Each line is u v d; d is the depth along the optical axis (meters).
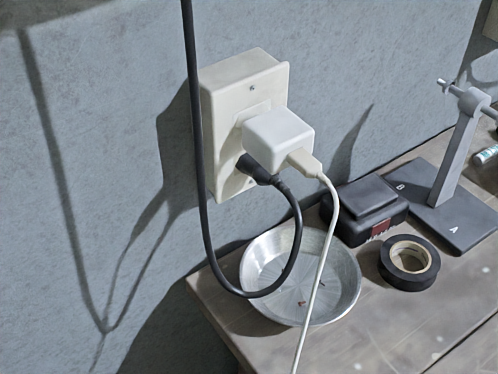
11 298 0.457
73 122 0.392
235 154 0.460
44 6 0.331
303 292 0.544
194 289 0.564
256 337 0.525
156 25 0.386
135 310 0.573
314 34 0.490
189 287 0.572
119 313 0.560
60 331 0.520
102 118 0.405
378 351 0.515
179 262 0.570
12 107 0.357
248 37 0.445
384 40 0.557
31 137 0.379
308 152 0.408
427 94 0.676
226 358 0.774
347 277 0.545
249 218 0.600
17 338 0.490
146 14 0.376
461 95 0.545
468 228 0.605
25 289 0.460
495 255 0.594
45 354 0.527
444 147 0.719
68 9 0.341
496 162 0.698
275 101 0.450
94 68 0.377
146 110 0.426
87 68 0.373
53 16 0.338
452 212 0.622
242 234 0.611
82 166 0.420
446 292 0.561
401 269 0.557
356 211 0.579
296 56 0.492
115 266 0.513
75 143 0.404
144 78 0.407
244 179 0.487
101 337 0.565
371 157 0.684
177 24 0.396
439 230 0.603
